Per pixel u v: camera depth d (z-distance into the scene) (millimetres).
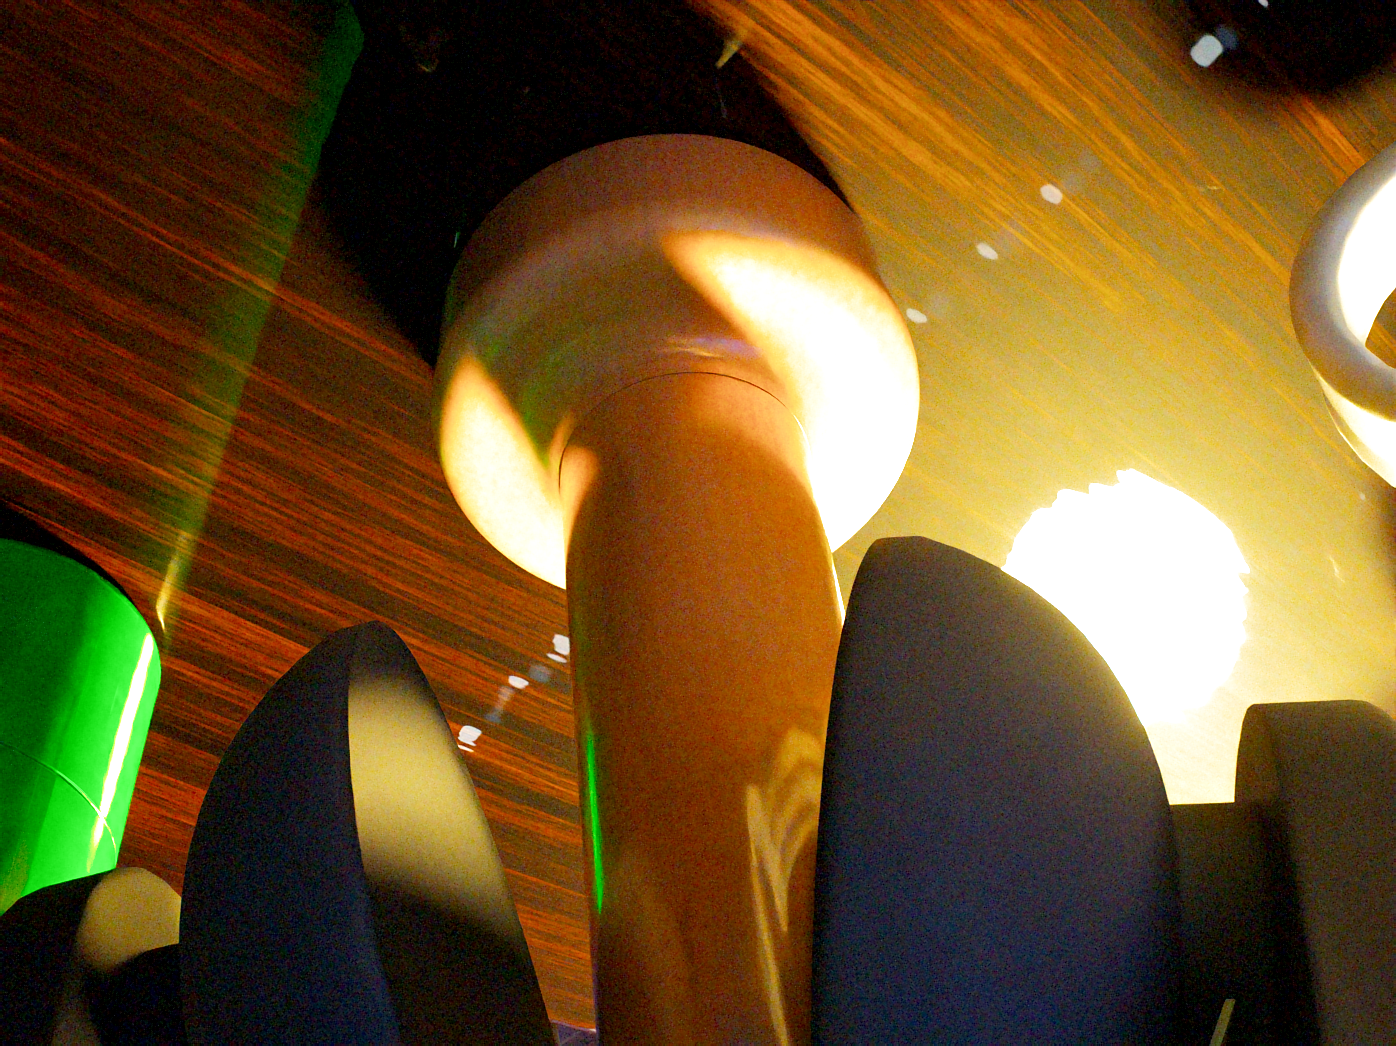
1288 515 157
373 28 107
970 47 113
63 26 102
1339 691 183
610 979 71
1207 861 52
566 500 105
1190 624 169
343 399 132
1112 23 112
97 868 125
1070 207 125
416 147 114
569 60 111
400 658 70
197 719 162
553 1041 79
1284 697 182
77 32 103
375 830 74
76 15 102
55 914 56
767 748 78
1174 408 144
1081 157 122
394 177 116
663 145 112
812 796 76
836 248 107
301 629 153
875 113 117
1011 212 125
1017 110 118
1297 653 176
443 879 78
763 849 72
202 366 127
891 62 114
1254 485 153
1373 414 98
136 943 61
